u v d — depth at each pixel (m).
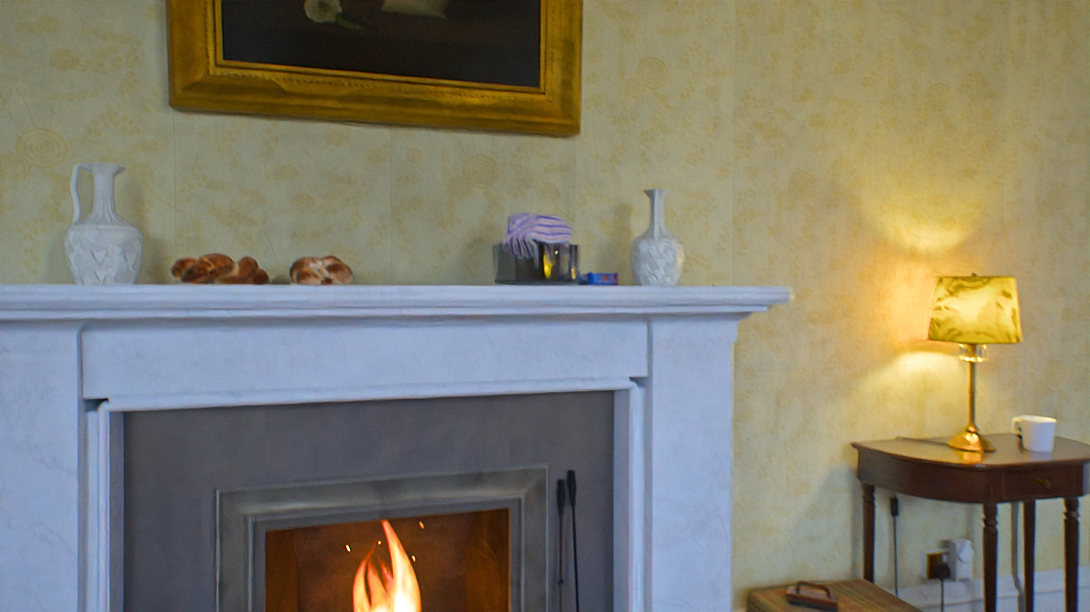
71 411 1.597
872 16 2.418
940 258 2.522
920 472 2.205
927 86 2.487
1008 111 2.586
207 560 1.830
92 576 1.656
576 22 2.030
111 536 1.680
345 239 1.961
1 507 1.566
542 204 2.115
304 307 1.627
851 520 2.445
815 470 2.401
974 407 2.327
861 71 2.412
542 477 2.064
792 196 2.351
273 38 1.858
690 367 2.017
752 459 2.333
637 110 2.192
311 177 1.933
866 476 2.372
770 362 2.344
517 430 2.048
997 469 2.122
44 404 1.582
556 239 1.834
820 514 2.410
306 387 1.757
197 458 1.818
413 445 1.967
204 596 1.831
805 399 2.384
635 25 2.183
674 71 2.223
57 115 1.769
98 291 1.486
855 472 2.445
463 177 2.048
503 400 2.035
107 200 1.650
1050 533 2.686
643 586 2.040
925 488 2.197
